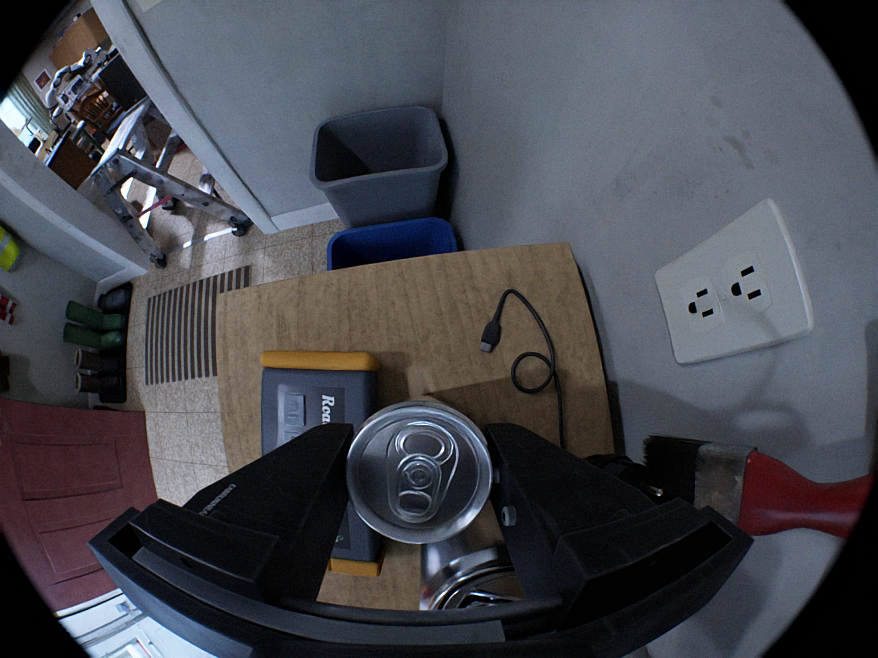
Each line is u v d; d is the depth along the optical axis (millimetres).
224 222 1282
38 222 408
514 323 237
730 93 60
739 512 59
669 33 74
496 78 354
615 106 160
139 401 1032
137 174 657
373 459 92
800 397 53
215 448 1006
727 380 110
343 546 159
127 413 884
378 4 411
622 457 151
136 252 1104
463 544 87
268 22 377
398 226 825
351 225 878
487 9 283
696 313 131
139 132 729
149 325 1133
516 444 94
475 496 90
